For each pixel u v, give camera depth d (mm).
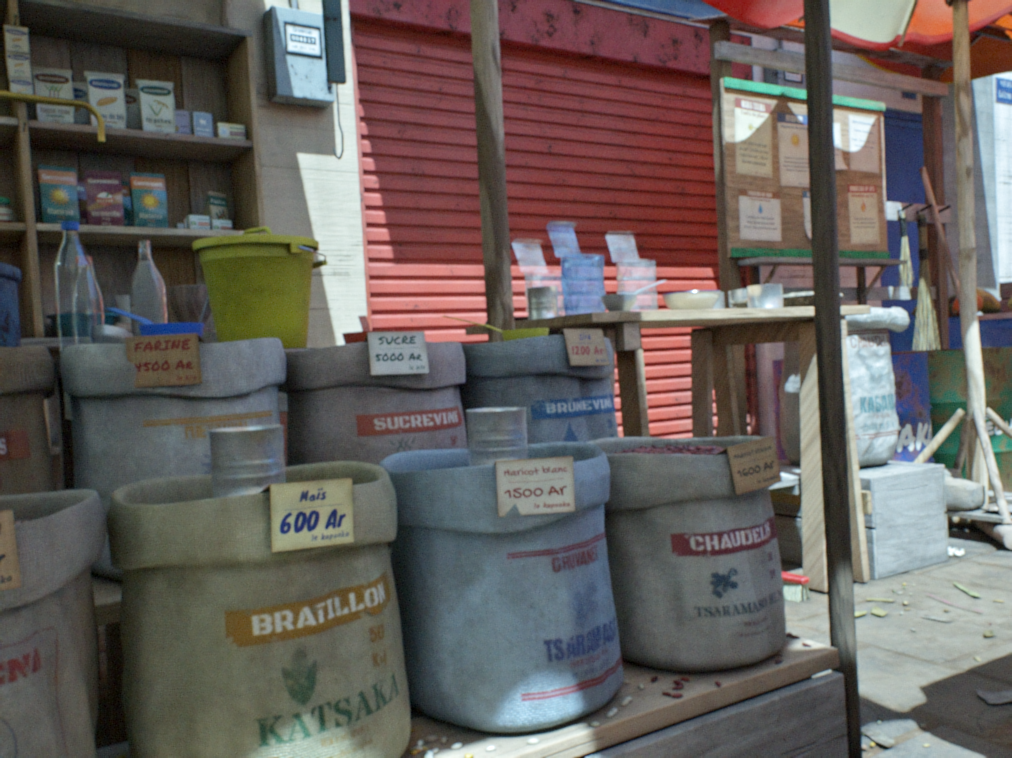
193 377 1113
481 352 1458
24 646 742
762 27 3401
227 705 824
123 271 3225
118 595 1085
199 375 1114
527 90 4319
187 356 1110
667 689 1113
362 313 3746
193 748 835
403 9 3872
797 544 2699
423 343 1294
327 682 856
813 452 2378
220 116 3412
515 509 981
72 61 3147
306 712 836
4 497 941
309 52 3529
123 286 3224
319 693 849
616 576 1192
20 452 1076
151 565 844
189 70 3354
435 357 1312
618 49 4506
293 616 842
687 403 4859
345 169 3712
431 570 1010
